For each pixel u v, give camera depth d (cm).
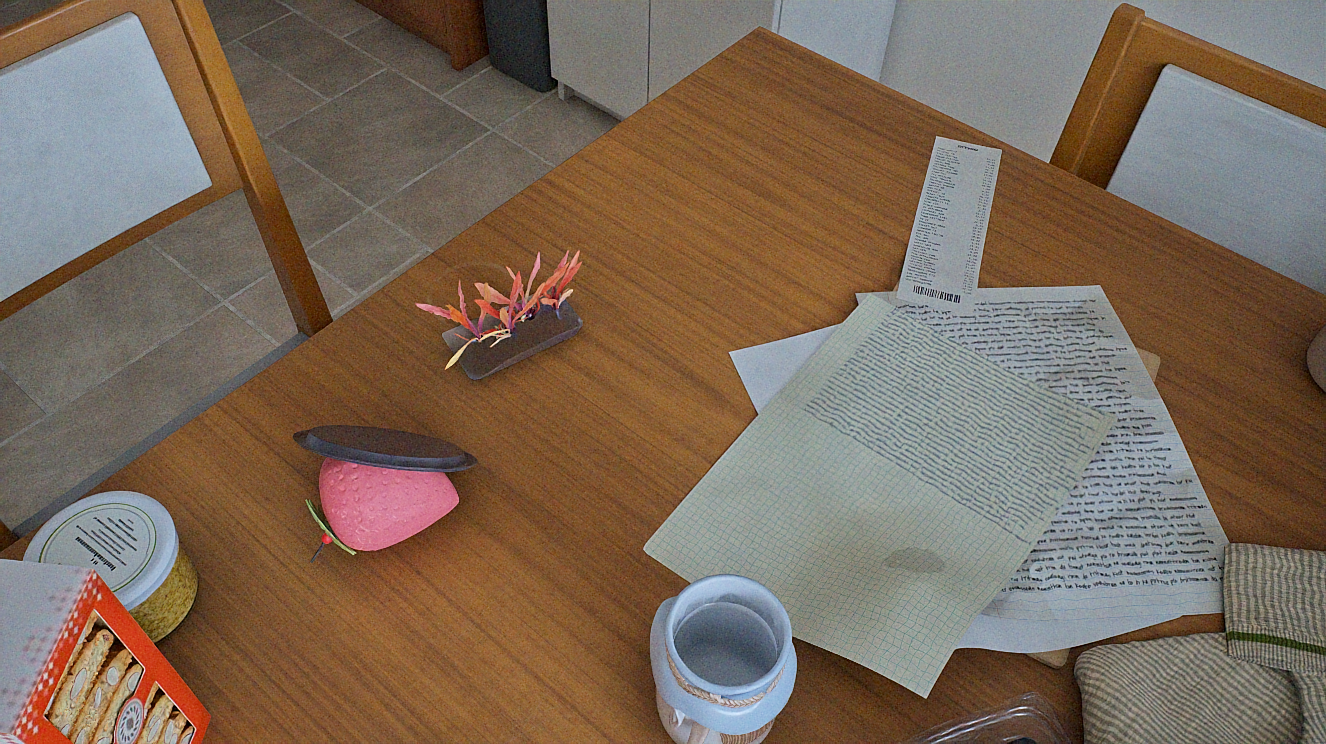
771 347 82.0
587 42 206.2
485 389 78.6
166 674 56.3
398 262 193.5
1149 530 72.2
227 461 73.8
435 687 63.9
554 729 62.5
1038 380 80.0
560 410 77.6
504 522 71.4
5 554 68.7
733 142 98.1
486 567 69.2
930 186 94.9
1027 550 70.1
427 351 80.8
